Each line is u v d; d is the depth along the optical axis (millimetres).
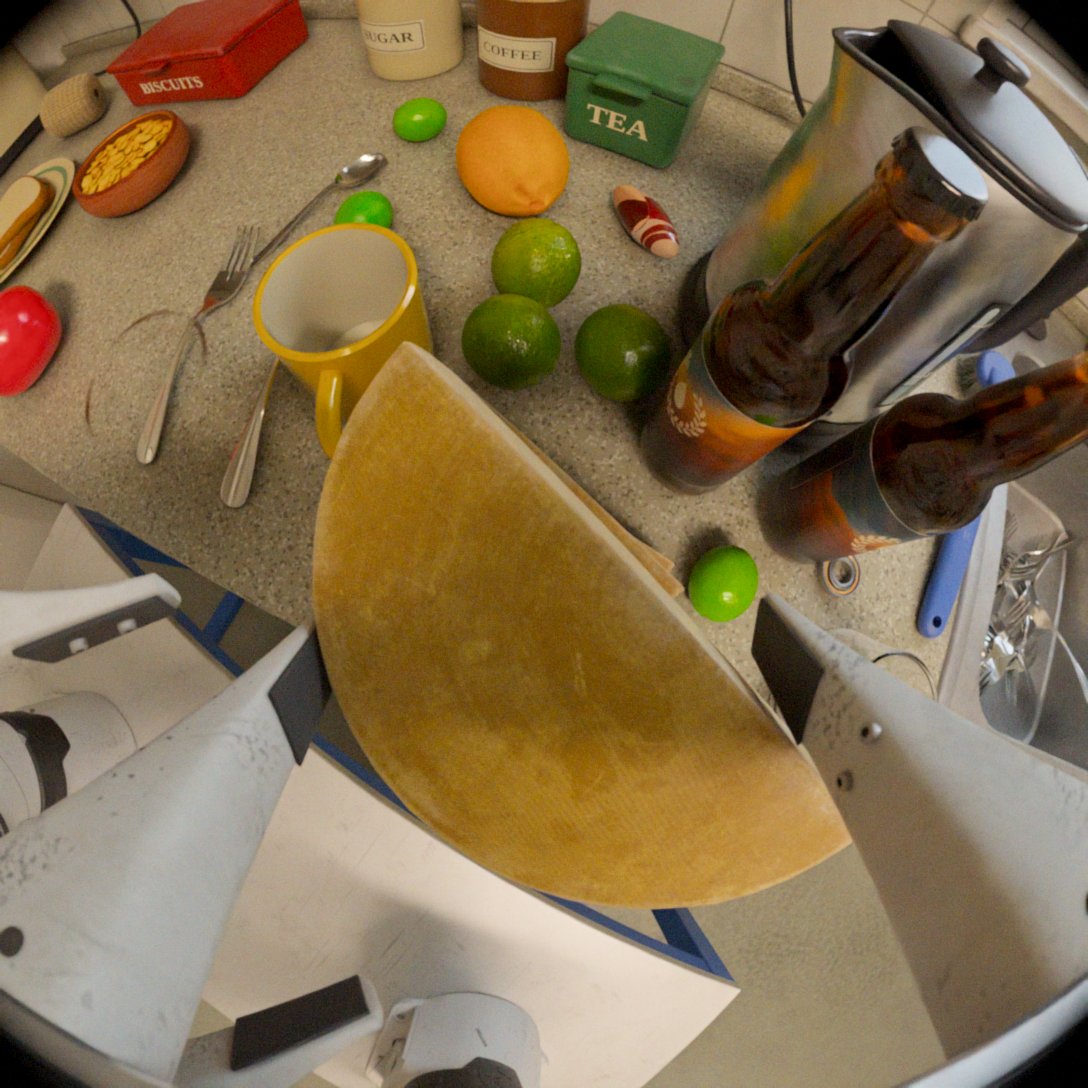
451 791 98
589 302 321
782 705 95
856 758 67
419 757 99
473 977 413
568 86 295
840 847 86
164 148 286
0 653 55
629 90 265
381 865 429
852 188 149
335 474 98
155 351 309
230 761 69
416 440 94
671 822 91
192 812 57
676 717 89
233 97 349
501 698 94
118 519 291
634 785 91
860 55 102
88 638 68
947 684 288
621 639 89
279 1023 62
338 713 1137
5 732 285
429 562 95
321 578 100
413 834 436
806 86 321
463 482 93
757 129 360
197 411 303
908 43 103
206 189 333
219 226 326
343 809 436
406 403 94
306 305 258
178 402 303
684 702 89
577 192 336
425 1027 361
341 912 419
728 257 249
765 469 309
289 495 297
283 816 432
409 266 218
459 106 350
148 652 449
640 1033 405
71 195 336
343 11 367
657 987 415
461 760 97
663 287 325
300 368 220
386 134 343
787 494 262
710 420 206
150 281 318
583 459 305
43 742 315
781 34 280
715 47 273
